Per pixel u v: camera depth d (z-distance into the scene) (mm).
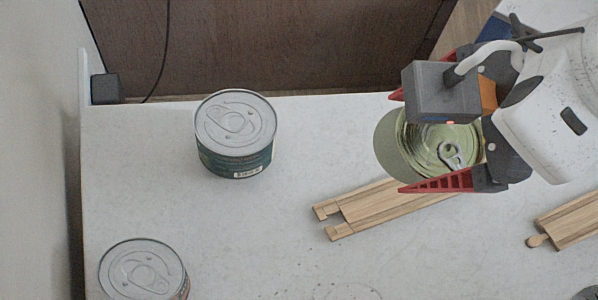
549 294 981
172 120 1015
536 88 645
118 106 1017
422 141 816
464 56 777
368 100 1030
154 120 1014
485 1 1638
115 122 1012
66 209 1007
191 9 1240
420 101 687
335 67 1487
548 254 992
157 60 1409
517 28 708
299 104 1026
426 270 983
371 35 1367
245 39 1352
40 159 885
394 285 977
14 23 808
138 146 1006
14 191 766
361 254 985
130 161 1001
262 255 980
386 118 832
